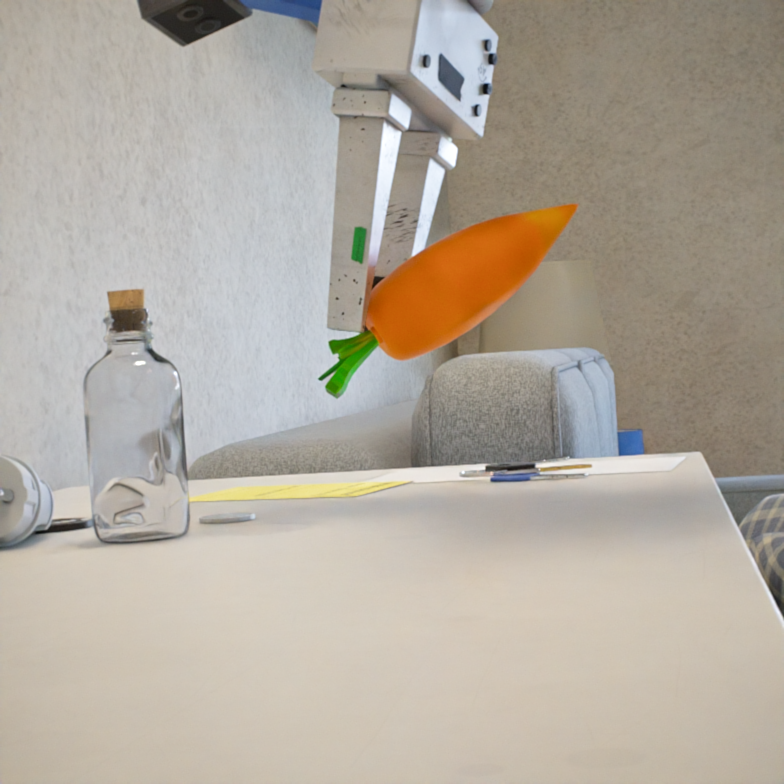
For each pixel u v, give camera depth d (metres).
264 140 1.757
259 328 1.682
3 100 1.033
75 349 1.137
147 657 0.391
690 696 0.309
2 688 0.363
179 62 1.444
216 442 1.489
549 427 1.223
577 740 0.280
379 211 0.730
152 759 0.287
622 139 3.368
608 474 0.857
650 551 0.529
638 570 0.486
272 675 0.358
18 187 1.050
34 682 0.368
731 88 3.333
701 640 0.366
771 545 1.957
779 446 3.341
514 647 0.373
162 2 0.792
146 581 0.537
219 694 0.341
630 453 2.998
